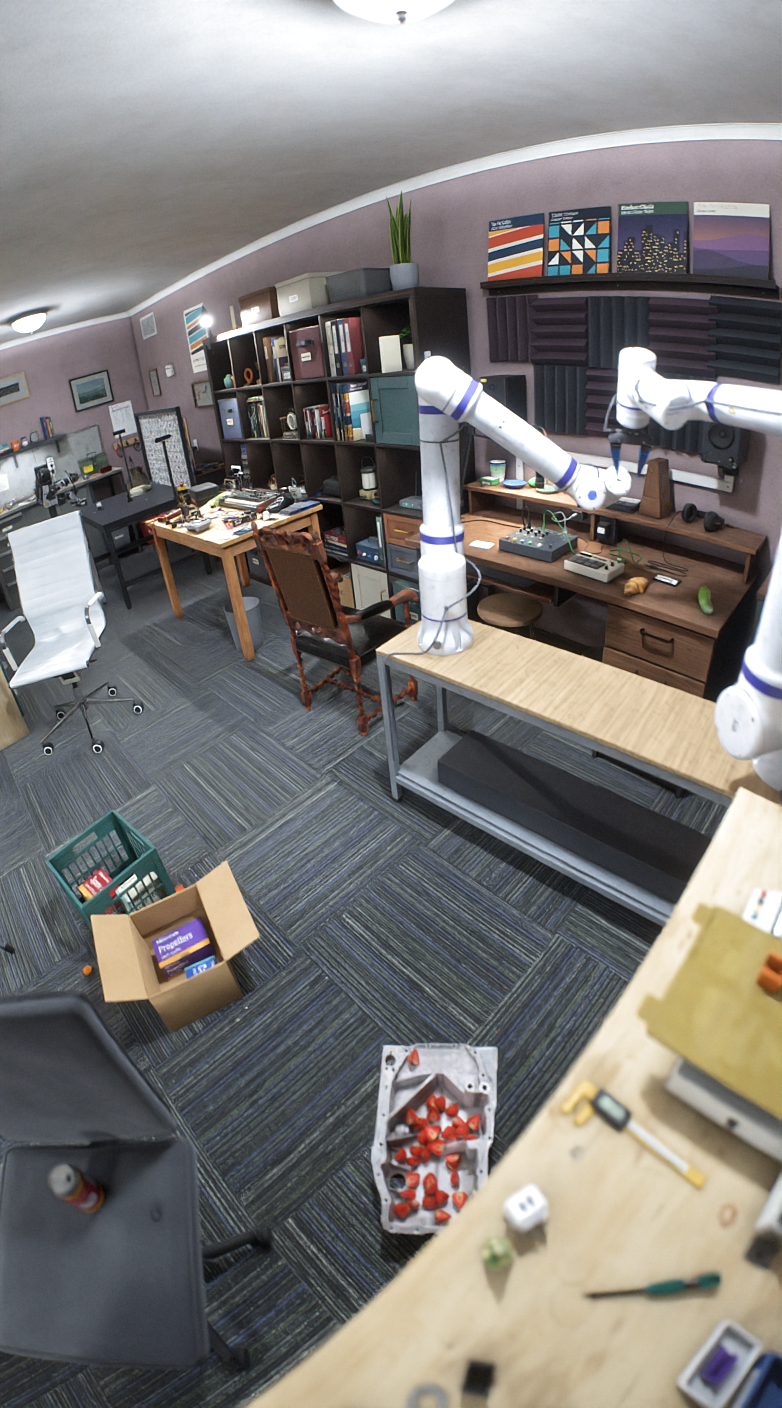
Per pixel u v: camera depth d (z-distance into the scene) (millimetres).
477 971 1670
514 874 1955
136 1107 845
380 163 1999
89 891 1940
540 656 1810
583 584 2038
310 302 2758
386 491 3044
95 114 1014
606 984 1563
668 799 2132
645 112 1289
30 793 2610
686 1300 409
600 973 1597
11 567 4788
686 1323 387
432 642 1810
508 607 2603
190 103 1128
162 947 1750
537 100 1316
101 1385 742
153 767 2681
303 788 2449
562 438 2508
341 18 810
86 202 1691
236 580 3165
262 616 3941
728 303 1624
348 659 2495
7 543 4707
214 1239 1088
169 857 2190
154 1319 638
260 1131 1326
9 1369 718
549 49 955
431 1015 1571
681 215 1578
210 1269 1024
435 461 1727
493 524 2692
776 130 1117
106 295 3823
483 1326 438
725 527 2055
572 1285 459
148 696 3241
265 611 4005
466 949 1739
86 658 2614
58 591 2825
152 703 3170
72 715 3178
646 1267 455
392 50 992
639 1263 461
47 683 3569
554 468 1577
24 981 1730
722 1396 298
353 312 2840
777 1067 528
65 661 2631
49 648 2807
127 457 5724
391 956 1751
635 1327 400
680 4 623
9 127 890
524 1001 1566
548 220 1983
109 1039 779
